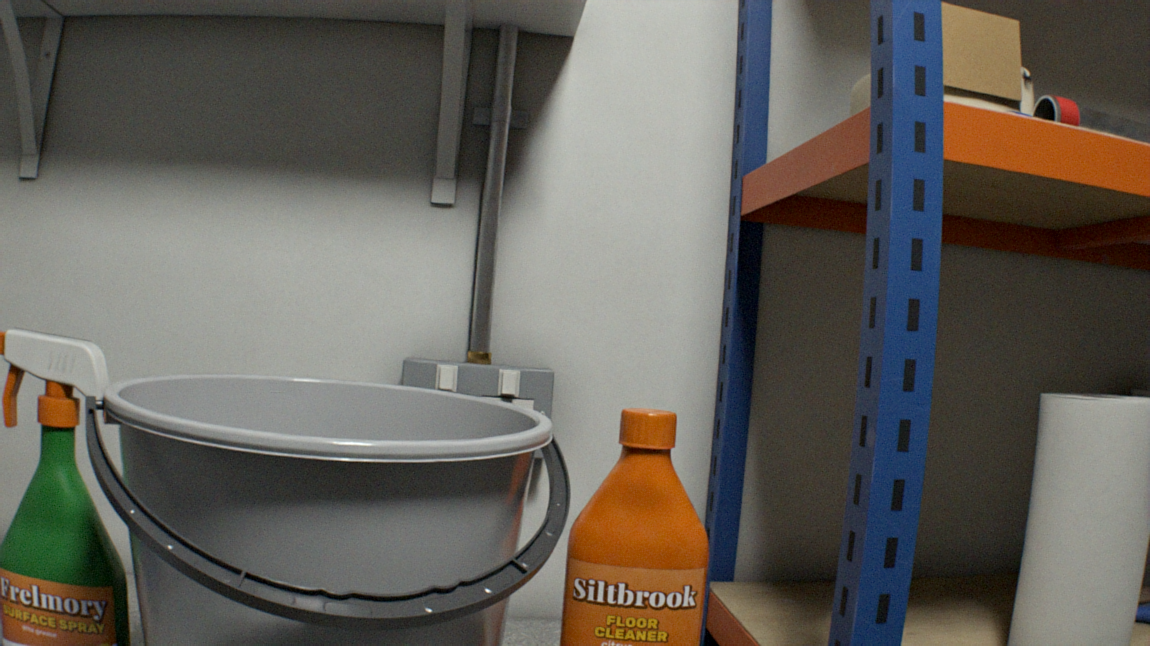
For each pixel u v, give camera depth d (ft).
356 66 2.965
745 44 3.012
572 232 3.041
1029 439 3.239
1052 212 2.875
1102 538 1.960
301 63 2.942
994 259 3.237
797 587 2.993
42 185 2.807
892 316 1.786
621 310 3.054
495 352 2.998
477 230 3.002
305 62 2.943
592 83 3.064
